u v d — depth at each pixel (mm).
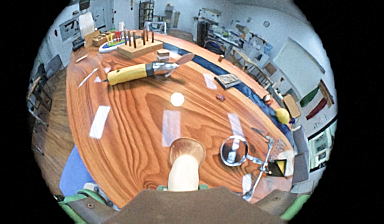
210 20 2405
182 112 215
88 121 147
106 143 138
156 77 253
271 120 279
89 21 267
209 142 186
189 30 4182
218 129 208
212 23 2522
